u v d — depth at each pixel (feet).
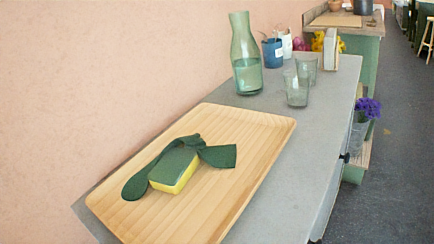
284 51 2.901
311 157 1.388
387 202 3.745
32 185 1.146
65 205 1.350
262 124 1.742
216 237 1.005
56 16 1.111
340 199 4.135
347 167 4.267
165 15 1.803
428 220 3.102
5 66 0.929
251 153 1.488
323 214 2.005
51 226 1.263
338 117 1.677
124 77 1.616
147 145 1.844
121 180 1.464
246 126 1.759
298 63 2.759
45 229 1.224
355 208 3.867
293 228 1.011
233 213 1.109
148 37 1.717
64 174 1.331
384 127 5.578
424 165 4.147
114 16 1.436
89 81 1.393
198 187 1.319
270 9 3.368
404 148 4.755
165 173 1.318
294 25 4.372
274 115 1.705
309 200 1.126
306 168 1.321
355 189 4.231
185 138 1.547
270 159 1.389
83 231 1.482
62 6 1.123
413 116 5.640
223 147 1.577
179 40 1.994
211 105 2.047
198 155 1.502
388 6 21.683
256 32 3.120
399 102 6.373
